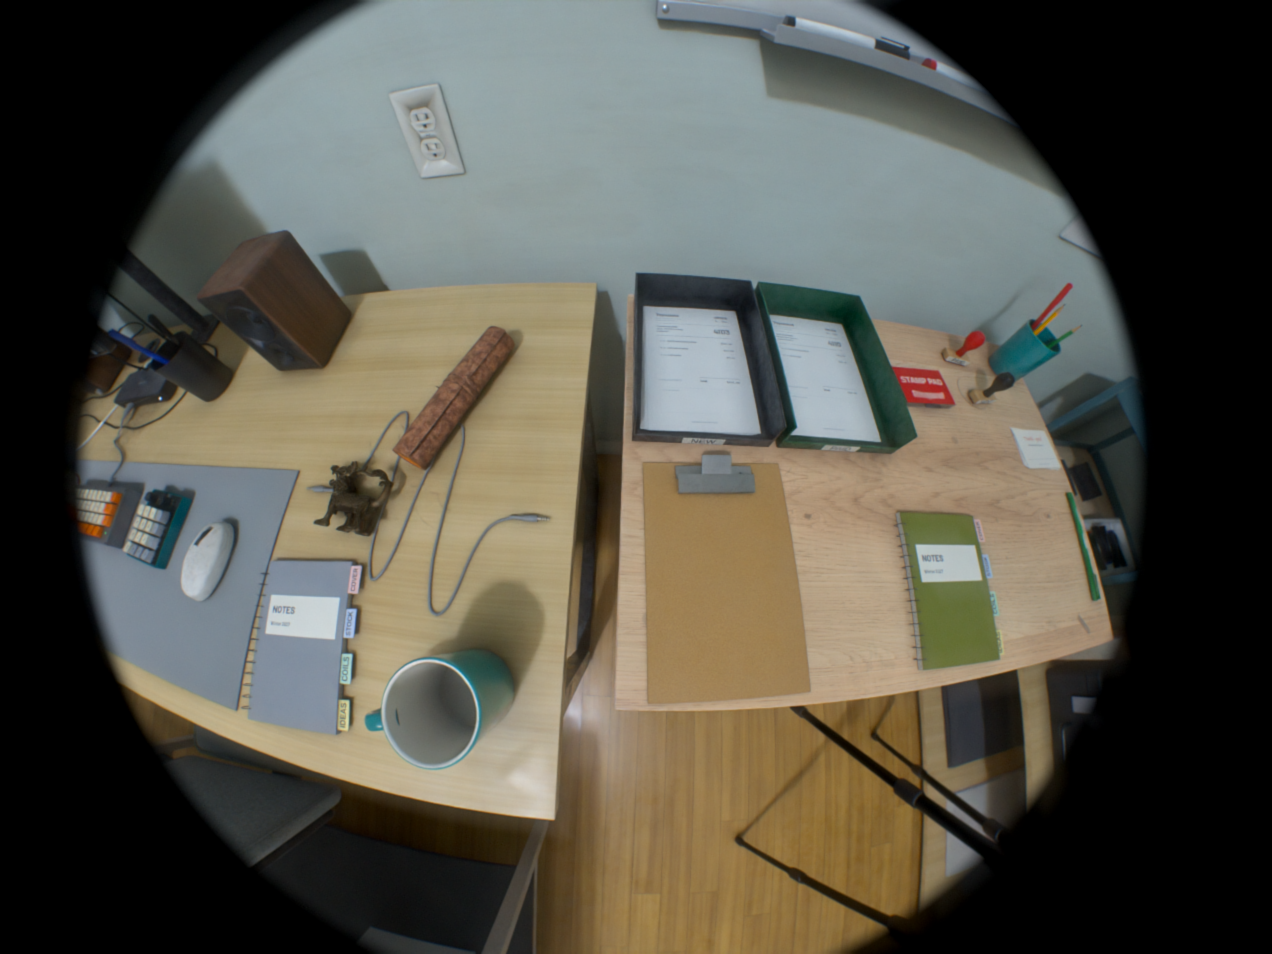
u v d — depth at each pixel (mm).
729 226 462
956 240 409
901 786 371
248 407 426
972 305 512
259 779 396
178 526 340
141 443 405
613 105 324
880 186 368
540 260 534
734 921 644
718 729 872
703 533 353
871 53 199
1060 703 485
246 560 333
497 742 277
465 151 369
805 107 301
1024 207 327
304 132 311
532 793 259
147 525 317
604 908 671
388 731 202
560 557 346
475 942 485
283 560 338
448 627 317
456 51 262
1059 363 587
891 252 457
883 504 368
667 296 482
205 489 369
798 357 450
